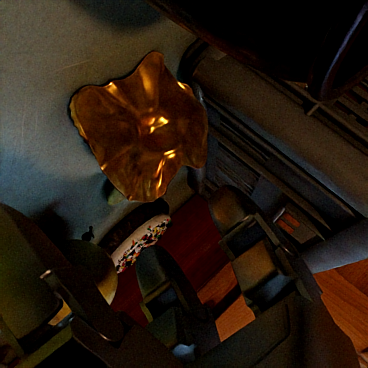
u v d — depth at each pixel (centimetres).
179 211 60.3
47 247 12.6
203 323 21.9
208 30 7.4
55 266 12.2
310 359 13.3
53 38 17.4
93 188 32.3
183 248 58.7
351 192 23.2
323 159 23.4
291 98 25.1
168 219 47.4
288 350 13.7
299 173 26.1
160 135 24.6
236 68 25.0
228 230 22.1
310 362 13.2
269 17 6.1
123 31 20.5
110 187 33.3
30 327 11.8
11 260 12.2
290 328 14.6
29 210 27.2
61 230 33.8
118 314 13.0
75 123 20.8
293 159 25.0
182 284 23.3
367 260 59.9
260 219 21.4
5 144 20.3
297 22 5.9
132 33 21.2
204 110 27.2
